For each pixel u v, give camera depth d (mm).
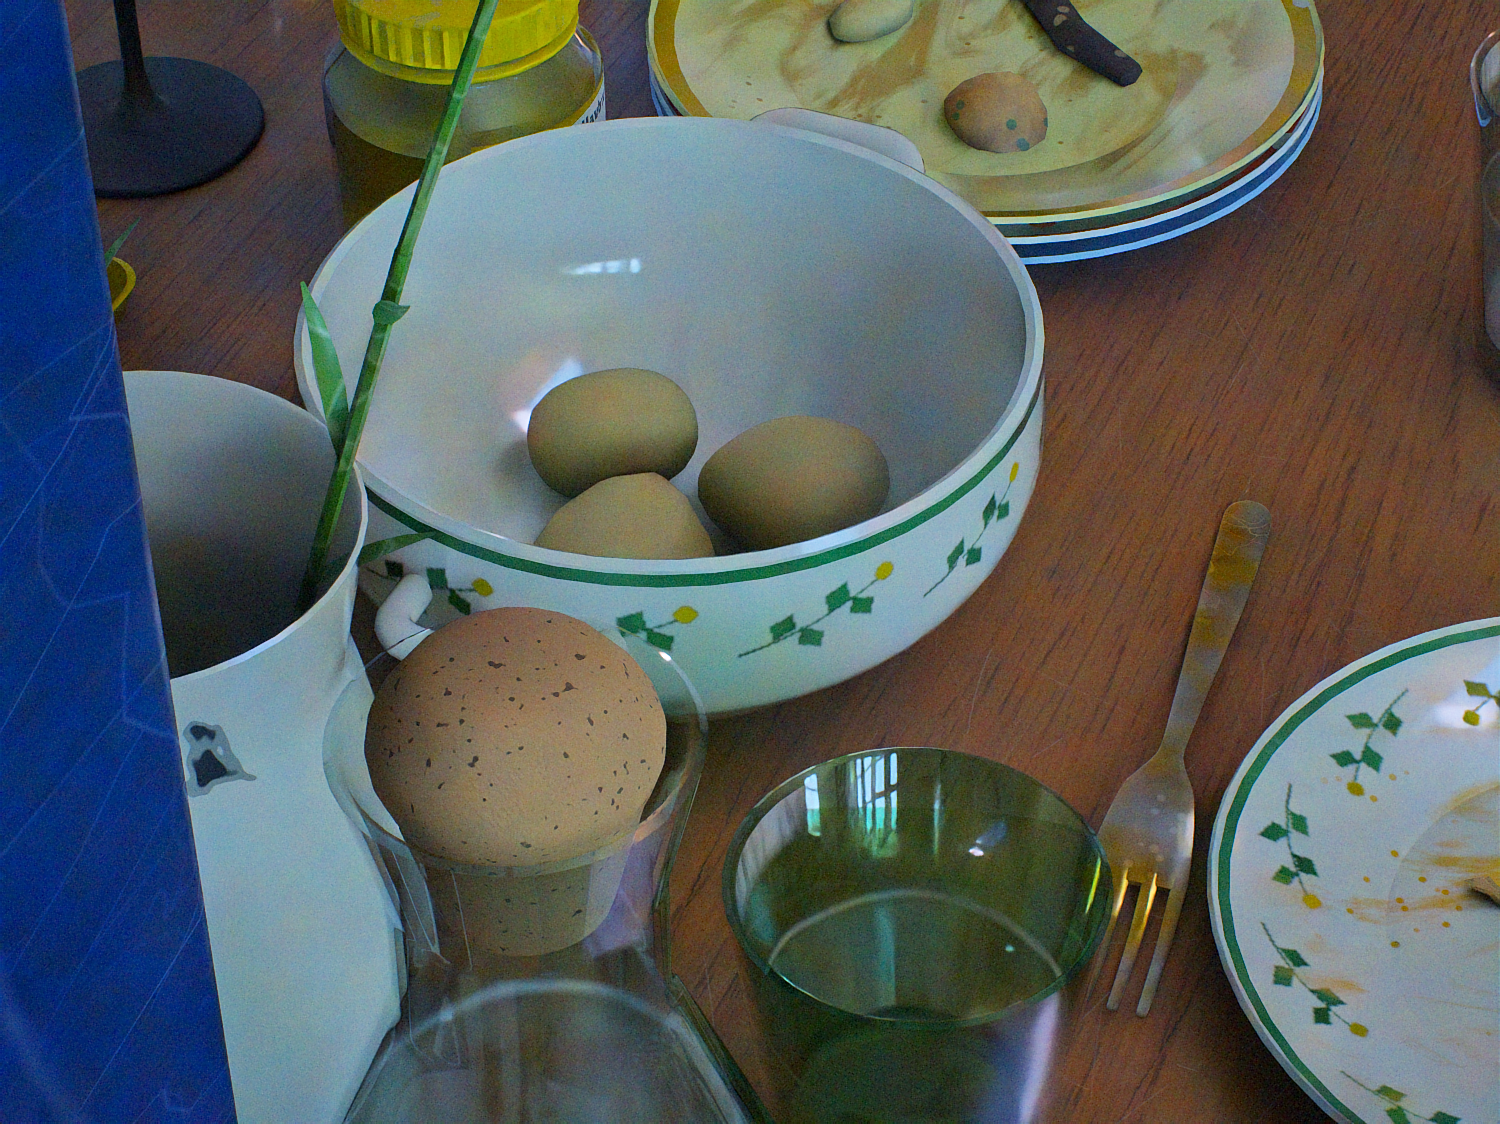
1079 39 1102
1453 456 992
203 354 1030
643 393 950
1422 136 1112
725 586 831
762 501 931
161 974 301
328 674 706
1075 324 1039
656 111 1125
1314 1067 800
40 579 264
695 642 840
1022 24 1125
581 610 837
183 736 680
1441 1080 808
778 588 835
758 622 840
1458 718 894
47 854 276
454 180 953
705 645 841
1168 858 864
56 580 266
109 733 280
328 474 725
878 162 953
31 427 257
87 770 279
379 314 646
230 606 776
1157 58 1110
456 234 966
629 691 560
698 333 995
